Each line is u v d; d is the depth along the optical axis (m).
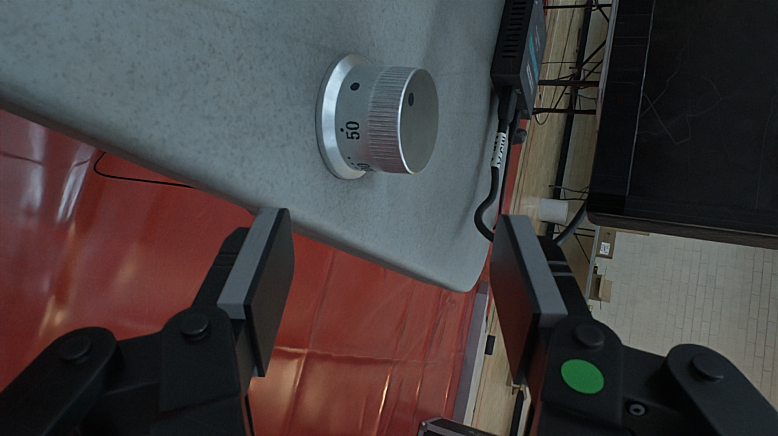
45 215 0.778
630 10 0.208
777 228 0.166
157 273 0.995
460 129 0.336
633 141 0.193
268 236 0.109
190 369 0.077
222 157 0.139
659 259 6.519
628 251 6.695
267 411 1.415
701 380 0.077
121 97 0.108
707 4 0.198
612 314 6.567
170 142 0.122
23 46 0.089
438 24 0.273
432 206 0.306
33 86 0.092
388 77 0.175
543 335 0.091
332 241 0.220
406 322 2.360
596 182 0.194
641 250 6.634
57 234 0.799
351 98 0.176
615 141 0.196
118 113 0.108
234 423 0.064
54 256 0.800
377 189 0.232
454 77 0.310
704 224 0.175
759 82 0.182
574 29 6.895
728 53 0.190
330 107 0.177
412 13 0.240
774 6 0.188
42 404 0.070
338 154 0.186
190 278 1.078
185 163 0.129
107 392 0.078
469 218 0.391
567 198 7.206
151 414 0.084
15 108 0.096
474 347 3.531
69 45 0.096
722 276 6.184
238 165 0.145
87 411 0.074
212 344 0.081
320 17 0.171
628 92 0.199
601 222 0.203
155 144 0.119
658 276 6.471
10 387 0.073
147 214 0.954
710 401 0.074
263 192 0.158
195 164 0.131
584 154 7.278
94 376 0.075
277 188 0.163
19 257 0.750
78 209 0.826
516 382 0.102
